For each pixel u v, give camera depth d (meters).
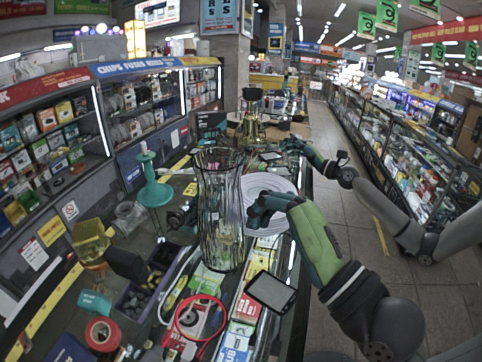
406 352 0.095
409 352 0.094
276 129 0.918
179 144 2.457
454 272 1.108
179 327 0.232
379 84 5.136
